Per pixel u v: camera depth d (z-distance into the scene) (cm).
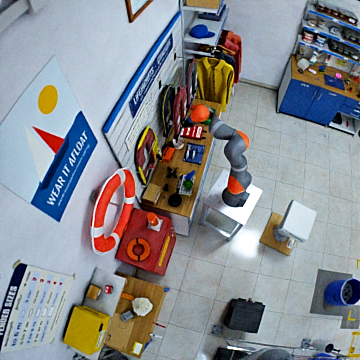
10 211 78.8
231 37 281.6
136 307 191.8
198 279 285.8
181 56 242.1
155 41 172.4
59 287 122.5
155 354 242.6
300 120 390.5
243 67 405.6
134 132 176.1
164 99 203.4
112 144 147.9
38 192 93.8
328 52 287.3
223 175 254.3
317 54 308.6
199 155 260.9
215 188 248.1
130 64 146.0
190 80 229.6
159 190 235.9
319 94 325.4
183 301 273.8
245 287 277.5
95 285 164.2
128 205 182.9
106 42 112.0
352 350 215.5
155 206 237.8
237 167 188.9
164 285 284.0
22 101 72.6
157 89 200.0
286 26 304.7
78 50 93.6
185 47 258.1
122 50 130.5
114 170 167.7
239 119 394.0
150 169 226.4
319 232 302.0
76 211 129.5
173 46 207.6
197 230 314.9
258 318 230.6
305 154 359.5
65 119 100.5
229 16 324.2
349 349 217.4
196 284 283.1
